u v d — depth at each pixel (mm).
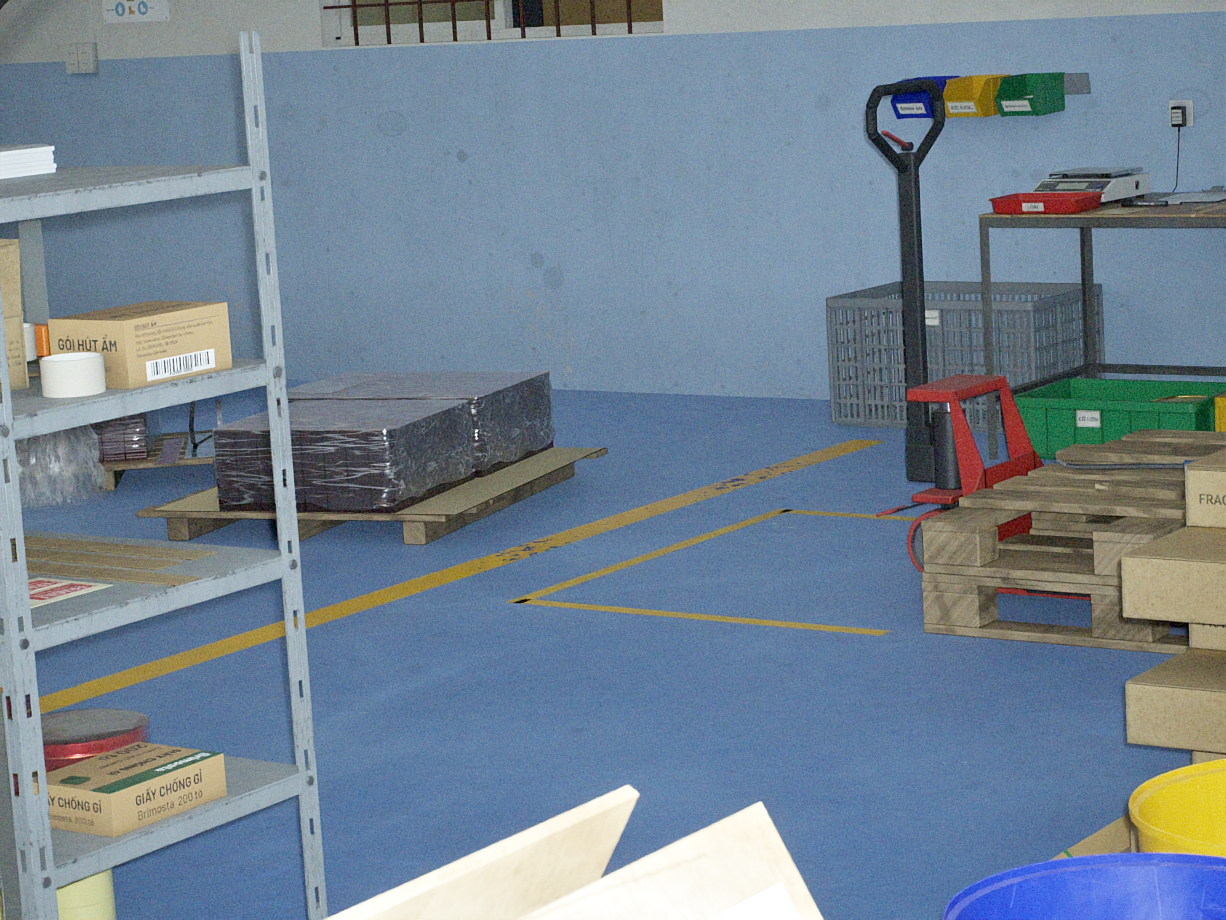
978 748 5955
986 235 9151
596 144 11097
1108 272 10009
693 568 7884
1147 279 9934
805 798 5676
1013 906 3335
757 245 10773
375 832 5621
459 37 11480
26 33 12655
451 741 6255
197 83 12158
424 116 11530
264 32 11913
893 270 10473
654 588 7662
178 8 12149
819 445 9730
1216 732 4540
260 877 5381
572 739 6212
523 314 11418
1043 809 5511
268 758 6206
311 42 11786
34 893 3835
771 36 10596
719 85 10752
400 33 11645
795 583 7620
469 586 7825
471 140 11421
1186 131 9769
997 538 6928
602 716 6388
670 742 6142
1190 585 4524
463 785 5910
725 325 10907
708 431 10156
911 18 10270
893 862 5246
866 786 5733
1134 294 9969
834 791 5712
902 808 5572
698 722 6289
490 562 8125
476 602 7621
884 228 10466
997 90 10019
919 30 10260
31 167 4198
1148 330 9962
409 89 11549
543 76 11182
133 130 12400
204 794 4114
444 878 1586
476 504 8507
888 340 9933
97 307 12685
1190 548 4593
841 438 9844
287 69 11878
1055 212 9043
